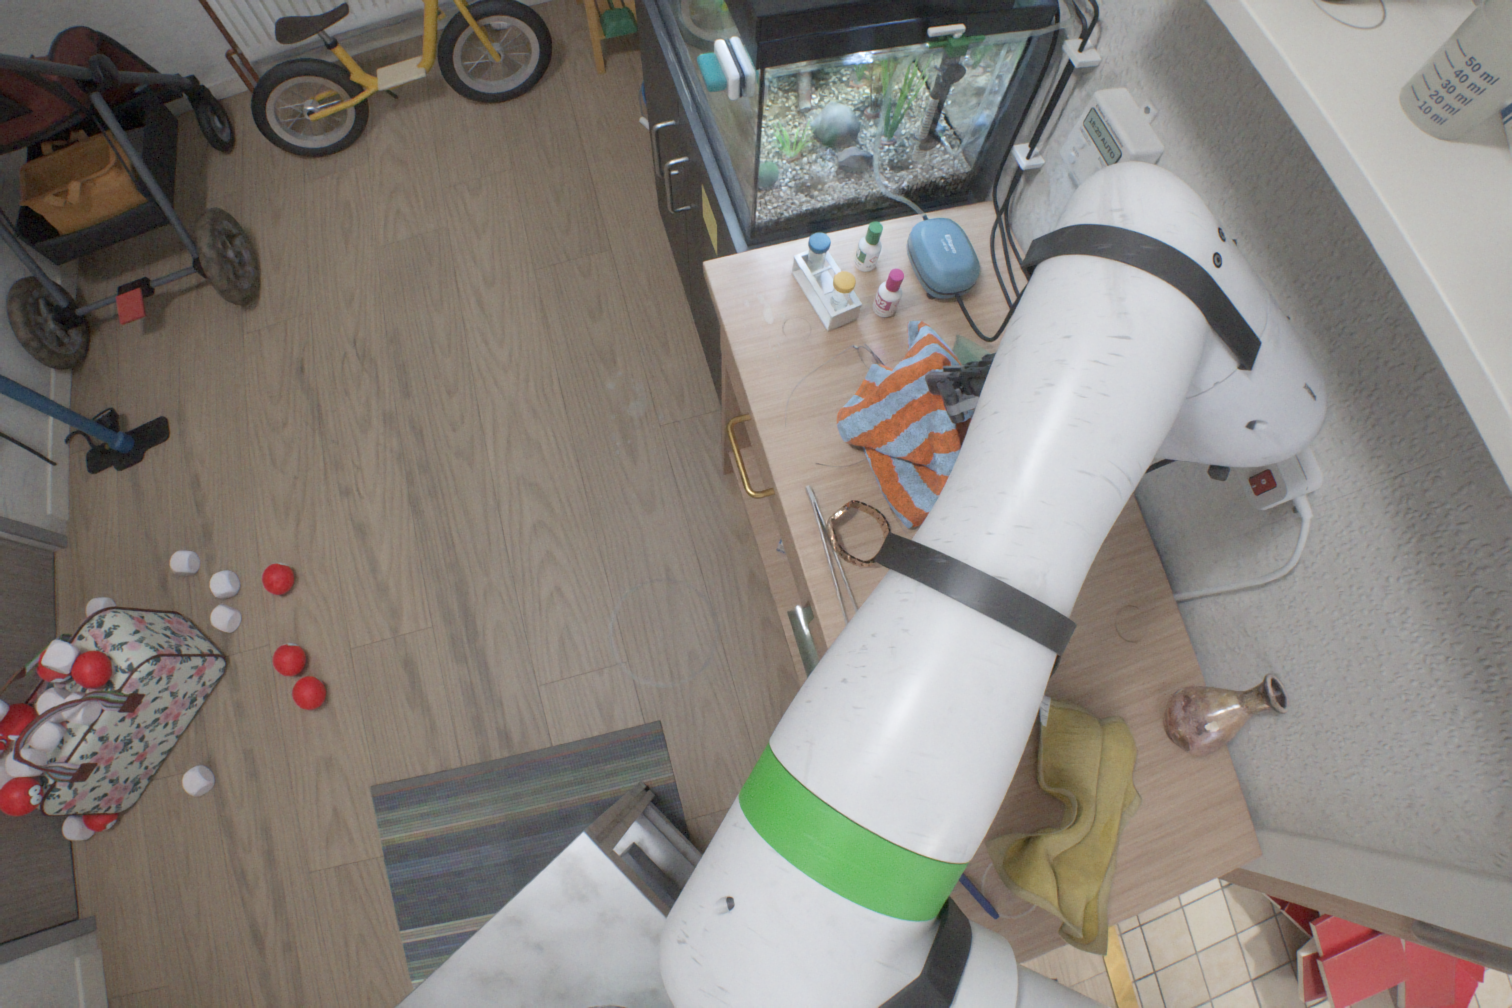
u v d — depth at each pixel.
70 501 1.579
